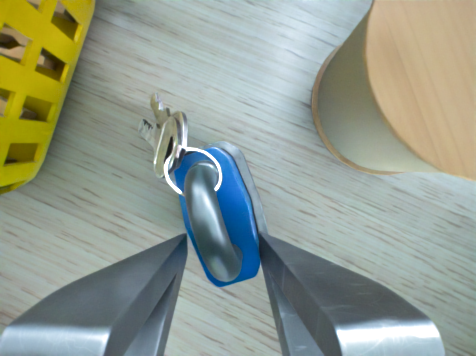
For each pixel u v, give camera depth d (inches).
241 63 7.10
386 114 3.75
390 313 2.91
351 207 7.11
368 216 7.10
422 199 7.05
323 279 3.65
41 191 7.33
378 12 3.72
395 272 7.12
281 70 7.08
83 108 7.25
